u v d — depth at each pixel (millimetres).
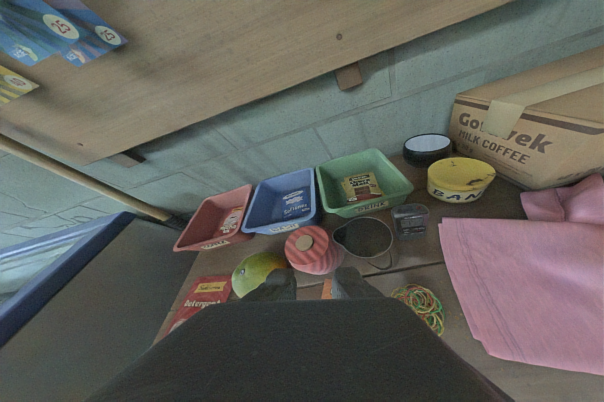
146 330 369
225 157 399
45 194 422
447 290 195
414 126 392
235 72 243
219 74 243
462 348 160
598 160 200
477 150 299
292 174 403
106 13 186
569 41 290
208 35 209
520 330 155
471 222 238
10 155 331
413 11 214
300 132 368
